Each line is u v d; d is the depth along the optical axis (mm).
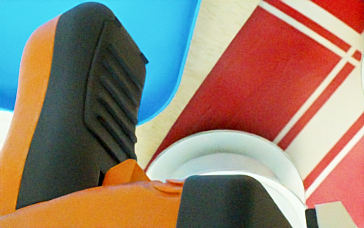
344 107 455
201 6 428
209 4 428
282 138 464
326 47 438
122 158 191
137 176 173
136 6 426
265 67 444
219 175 134
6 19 430
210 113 457
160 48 437
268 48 438
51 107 194
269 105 455
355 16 429
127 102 213
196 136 444
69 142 178
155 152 470
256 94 451
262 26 432
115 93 205
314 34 434
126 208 140
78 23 221
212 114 458
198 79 448
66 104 192
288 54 440
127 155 196
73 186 168
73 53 211
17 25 432
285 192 412
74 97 194
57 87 201
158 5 426
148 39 435
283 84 448
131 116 210
